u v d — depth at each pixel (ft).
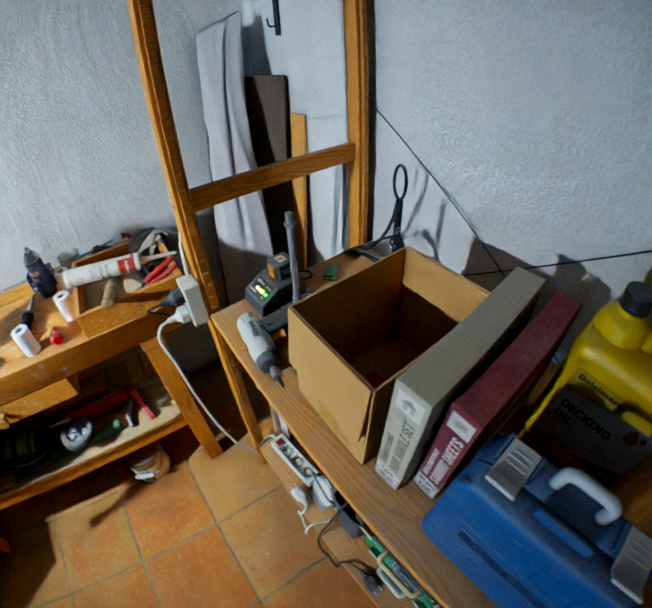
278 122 3.594
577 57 1.256
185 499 3.623
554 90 1.426
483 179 2.017
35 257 2.732
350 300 1.713
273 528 3.306
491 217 2.063
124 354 4.533
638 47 0.995
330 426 1.612
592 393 1.041
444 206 2.382
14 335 2.147
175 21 3.197
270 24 3.282
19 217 3.060
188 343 5.144
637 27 0.960
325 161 2.582
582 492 0.646
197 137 3.936
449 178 2.250
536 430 1.339
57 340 2.343
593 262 1.542
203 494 3.694
